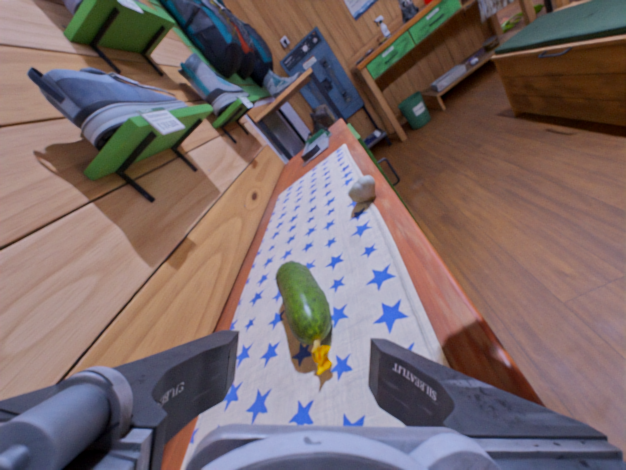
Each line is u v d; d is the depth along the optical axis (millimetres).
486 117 2004
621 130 1146
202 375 103
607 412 617
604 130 1205
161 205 505
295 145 2010
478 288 1059
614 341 695
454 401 78
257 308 403
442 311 201
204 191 649
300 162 1119
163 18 712
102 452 51
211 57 1251
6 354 240
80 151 423
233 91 961
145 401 66
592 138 1218
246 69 1619
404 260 270
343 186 547
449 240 1348
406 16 2383
